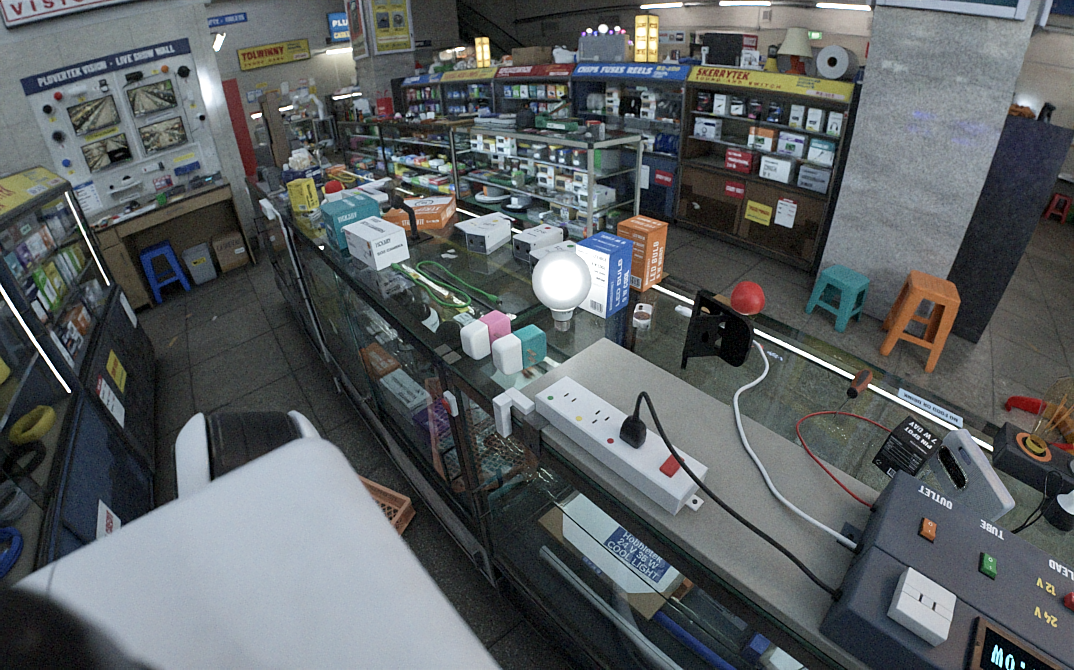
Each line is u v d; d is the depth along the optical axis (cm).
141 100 264.3
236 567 11.9
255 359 231.9
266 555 12.4
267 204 165.8
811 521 36.0
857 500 38.5
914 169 185.6
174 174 313.4
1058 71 398.7
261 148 594.8
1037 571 22.9
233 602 10.9
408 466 139.3
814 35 691.1
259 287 314.6
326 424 186.8
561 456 50.1
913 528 29.3
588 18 1089.3
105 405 129.2
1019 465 36.9
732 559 35.5
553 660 104.4
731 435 48.3
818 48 699.9
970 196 166.6
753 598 33.0
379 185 161.8
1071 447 124.2
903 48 162.6
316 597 11.3
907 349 207.7
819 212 264.8
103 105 244.9
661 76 314.7
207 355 237.8
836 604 28.4
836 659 27.2
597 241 71.5
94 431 115.9
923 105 167.8
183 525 13.2
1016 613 21.0
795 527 37.2
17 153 215.8
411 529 142.4
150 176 299.1
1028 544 25.0
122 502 114.0
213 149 328.9
